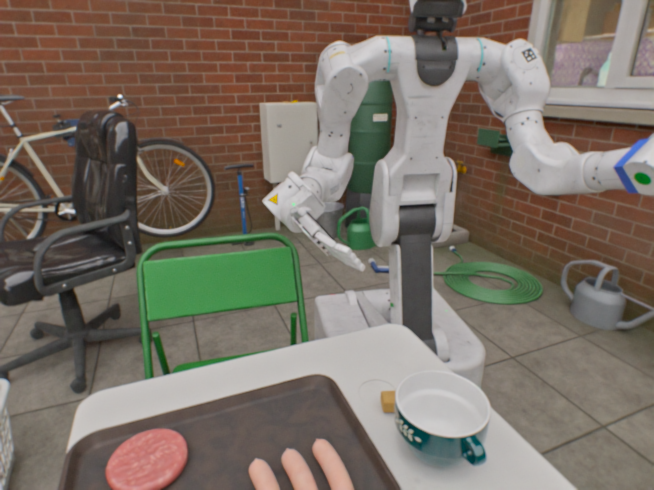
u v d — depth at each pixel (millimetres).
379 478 504
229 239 1129
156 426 581
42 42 2594
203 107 3084
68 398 1651
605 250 2231
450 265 2847
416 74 1002
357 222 3222
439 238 1226
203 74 3007
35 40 2578
